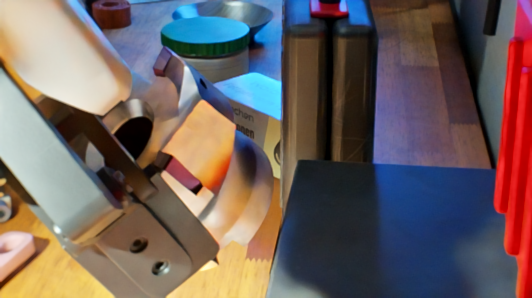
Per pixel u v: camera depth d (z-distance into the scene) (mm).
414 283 456
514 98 192
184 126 305
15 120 227
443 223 507
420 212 518
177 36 1075
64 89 240
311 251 480
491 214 517
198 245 304
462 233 498
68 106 260
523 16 190
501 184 199
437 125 1011
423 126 1008
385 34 1275
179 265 295
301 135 623
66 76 239
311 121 619
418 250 483
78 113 261
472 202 529
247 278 744
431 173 560
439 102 1067
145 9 1359
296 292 448
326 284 454
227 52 1068
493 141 1091
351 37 601
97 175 250
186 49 1063
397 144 967
